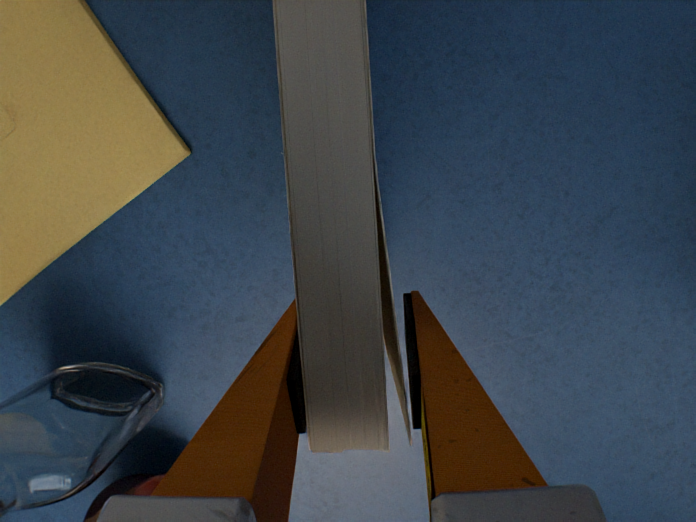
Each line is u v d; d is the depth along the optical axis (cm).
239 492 8.1
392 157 31.6
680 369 32.7
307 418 11.8
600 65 30.3
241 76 31.2
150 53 31.2
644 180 31.2
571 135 31.0
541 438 33.7
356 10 10.6
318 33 10.7
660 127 30.7
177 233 32.7
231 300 33.2
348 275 11.4
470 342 33.0
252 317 33.3
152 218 32.6
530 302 32.5
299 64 10.8
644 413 33.2
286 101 10.9
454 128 31.2
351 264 11.4
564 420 33.5
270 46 30.9
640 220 31.5
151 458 35.0
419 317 12.5
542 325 32.7
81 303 33.6
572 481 34.1
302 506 35.0
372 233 11.3
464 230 32.0
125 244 32.9
